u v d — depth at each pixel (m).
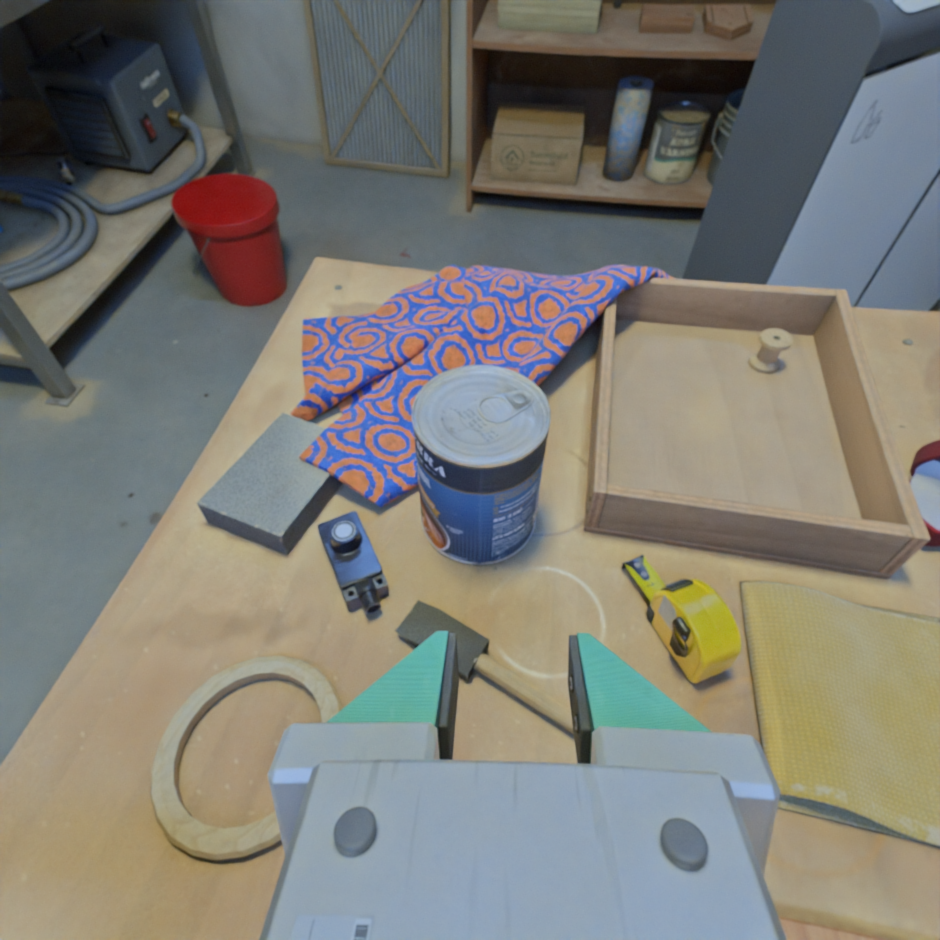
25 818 0.364
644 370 0.583
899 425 0.548
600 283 0.573
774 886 0.345
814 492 0.496
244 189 1.918
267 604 0.438
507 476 0.384
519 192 2.329
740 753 0.120
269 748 0.382
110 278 1.886
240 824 0.359
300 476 0.477
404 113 2.455
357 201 2.454
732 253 1.474
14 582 1.422
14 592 1.407
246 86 2.603
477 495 0.394
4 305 1.547
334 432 0.500
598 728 0.125
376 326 0.599
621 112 2.199
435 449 0.382
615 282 0.570
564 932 0.085
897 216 1.510
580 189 2.323
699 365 0.587
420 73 2.371
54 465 1.623
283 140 2.728
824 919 0.339
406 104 2.449
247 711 0.395
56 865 0.351
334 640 0.422
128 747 0.384
